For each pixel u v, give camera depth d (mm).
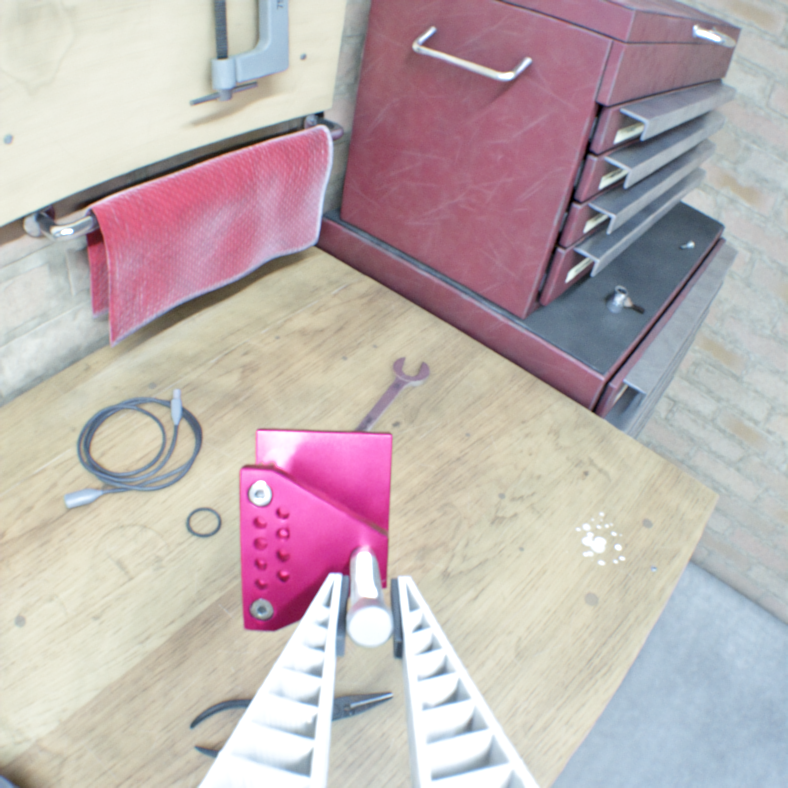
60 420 596
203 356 700
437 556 563
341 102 787
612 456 687
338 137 731
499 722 453
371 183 791
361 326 780
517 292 737
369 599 134
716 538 1585
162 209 562
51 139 456
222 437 621
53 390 623
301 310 785
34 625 435
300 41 622
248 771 81
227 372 687
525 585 553
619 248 749
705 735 1279
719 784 1174
